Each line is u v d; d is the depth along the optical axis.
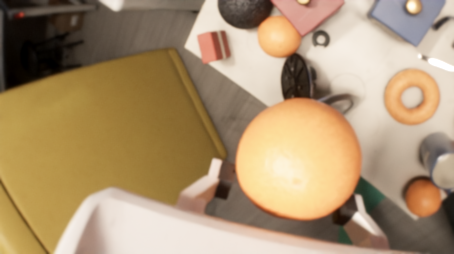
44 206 0.661
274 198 0.119
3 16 0.979
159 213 0.099
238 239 0.099
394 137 0.432
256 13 0.383
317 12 0.317
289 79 0.438
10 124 0.631
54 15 1.580
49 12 1.274
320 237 1.623
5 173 0.581
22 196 0.609
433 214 1.222
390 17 0.280
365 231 0.132
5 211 0.548
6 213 0.548
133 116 1.091
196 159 1.367
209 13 0.485
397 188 0.465
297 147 0.114
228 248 0.095
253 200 0.133
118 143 0.986
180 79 1.442
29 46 1.434
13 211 0.569
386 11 0.279
